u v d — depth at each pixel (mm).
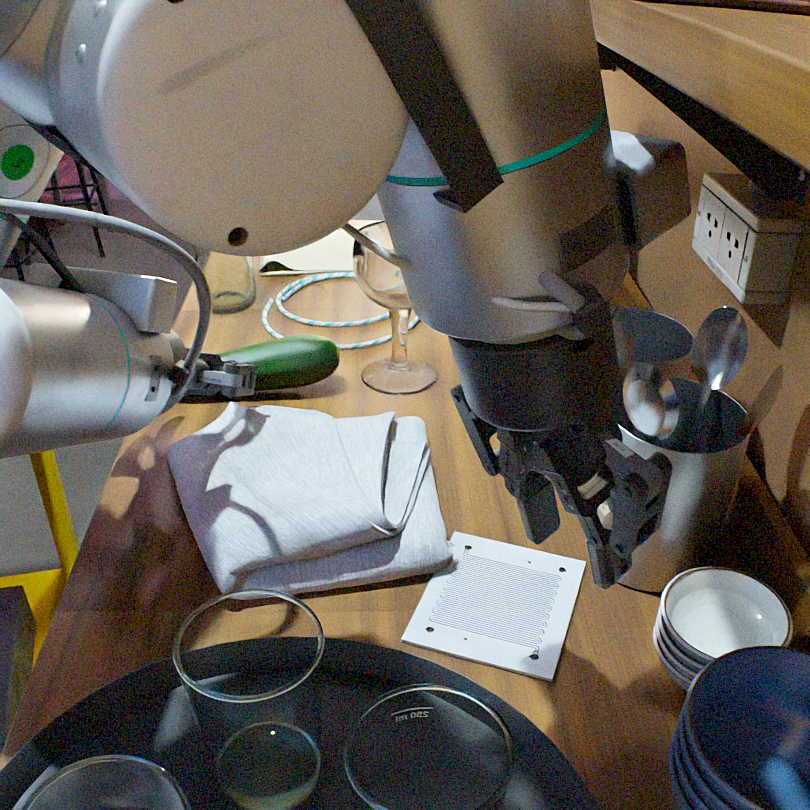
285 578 587
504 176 291
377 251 338
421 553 600
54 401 421
